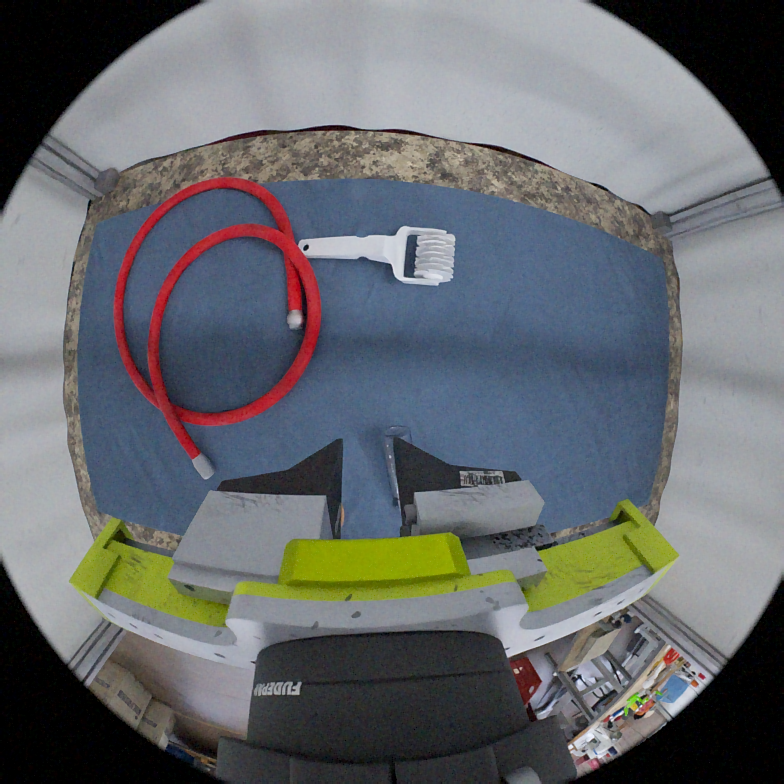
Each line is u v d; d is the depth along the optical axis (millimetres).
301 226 350
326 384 372
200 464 333
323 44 173
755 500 223
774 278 177
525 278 392
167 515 355
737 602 169
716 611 213
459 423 397
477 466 405
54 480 263
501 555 59
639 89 140
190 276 336
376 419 383
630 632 1590
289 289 338
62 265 264
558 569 62
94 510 333
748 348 271
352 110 304
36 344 233
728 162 150
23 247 153
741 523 239
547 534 73
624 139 248
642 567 54
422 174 363
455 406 394
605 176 366
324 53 189
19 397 196
